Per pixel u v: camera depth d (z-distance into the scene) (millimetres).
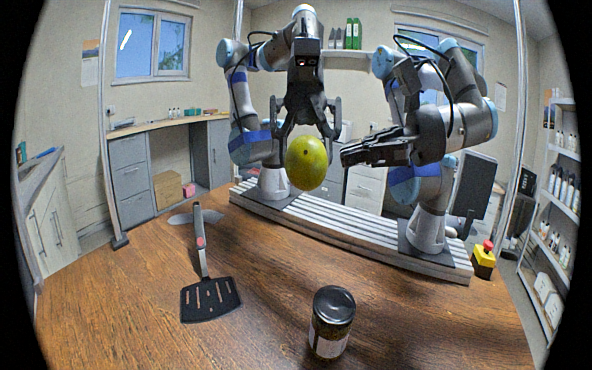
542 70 772
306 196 723
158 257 414
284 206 626
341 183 2272
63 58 732
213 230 560
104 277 292
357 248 514
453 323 280
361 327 319
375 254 490
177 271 392
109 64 1319
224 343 275
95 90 1229
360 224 566
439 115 227
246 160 532
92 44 1042
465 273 361
